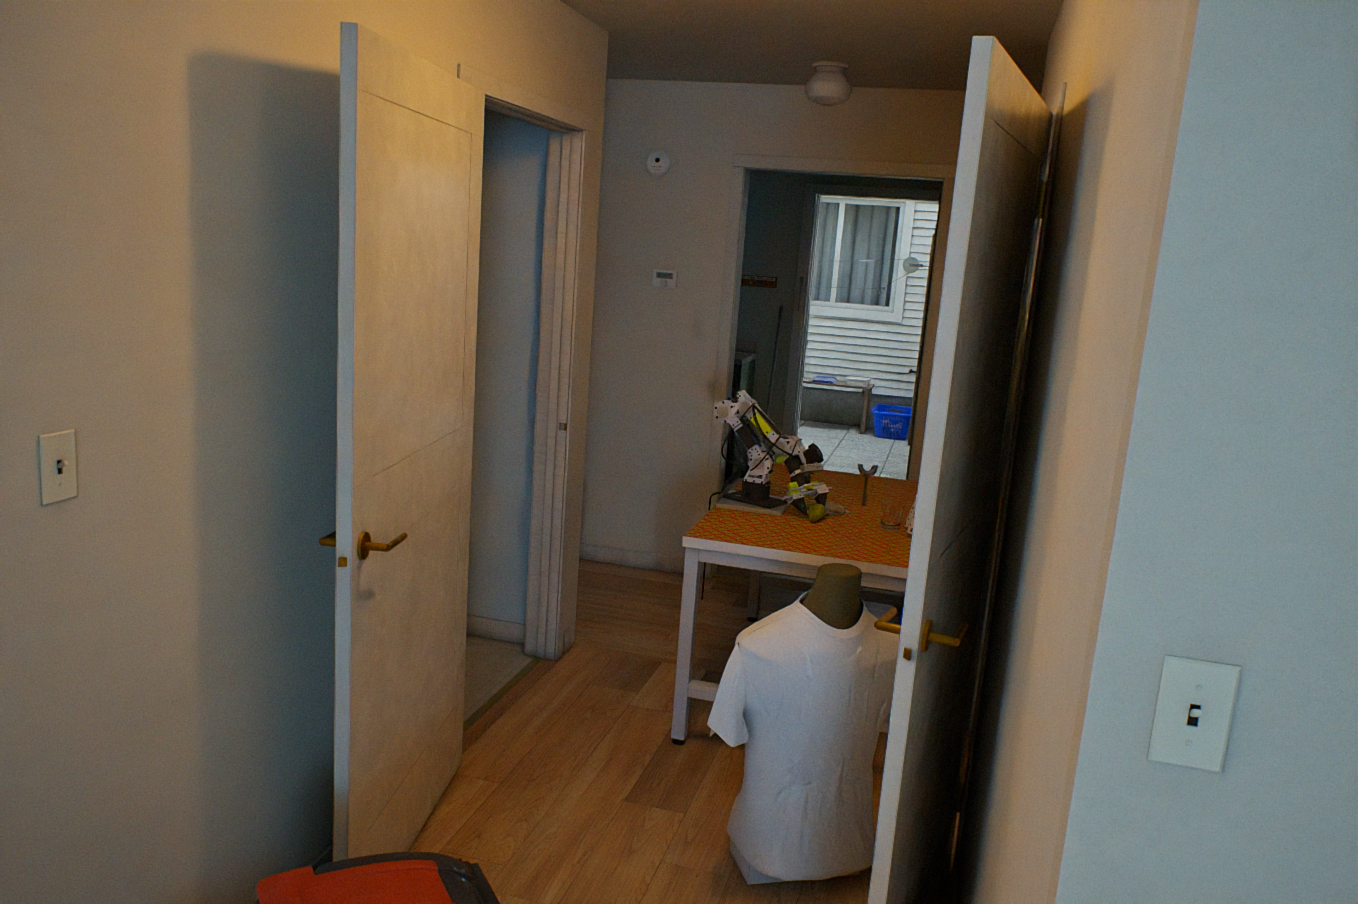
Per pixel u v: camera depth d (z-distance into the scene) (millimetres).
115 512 1857
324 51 2277
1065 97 2460
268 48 2100
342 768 2332
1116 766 1099
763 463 3821
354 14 2367
